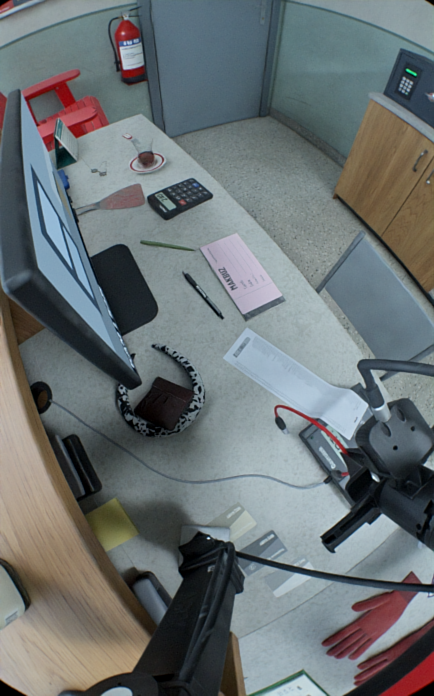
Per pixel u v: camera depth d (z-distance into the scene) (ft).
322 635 1.092
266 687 0.928
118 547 1.317
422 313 1.655
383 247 5.190
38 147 1.028
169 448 1.539
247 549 1.333
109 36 3.086
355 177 4.657
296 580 1.254
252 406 1.631
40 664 0.446
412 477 0.566
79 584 0.606
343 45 3.608
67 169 2.425
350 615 1.136
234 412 1.617
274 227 5.234
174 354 1.641
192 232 2.069
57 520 0.679
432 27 1.874
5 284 0.437
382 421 0.554
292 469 1.503
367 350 4.380
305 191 5.677
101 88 4.255
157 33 3.581
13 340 0.944
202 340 1.767
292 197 5.580
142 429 1.462
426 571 1.202
